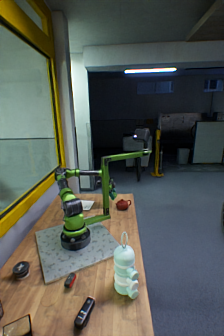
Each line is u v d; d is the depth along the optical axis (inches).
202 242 85.83
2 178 91.64
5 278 32.77
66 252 37.76
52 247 39.29
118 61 107.75
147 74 263.55
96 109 298.74
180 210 114.03
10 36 72.76
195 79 276.72
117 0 63.98
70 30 85.86
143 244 85.53
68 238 39.27
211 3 67.33
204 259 76.00
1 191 93.88
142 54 105.90
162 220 104.03
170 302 59.23
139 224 100.87
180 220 103.58
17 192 93.46
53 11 69.36
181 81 278.73
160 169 178.42
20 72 76.47
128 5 67.14
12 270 32.13
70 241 38.27
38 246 39.70
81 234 39.49
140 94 289.63
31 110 80.82
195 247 82.80
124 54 106.48
